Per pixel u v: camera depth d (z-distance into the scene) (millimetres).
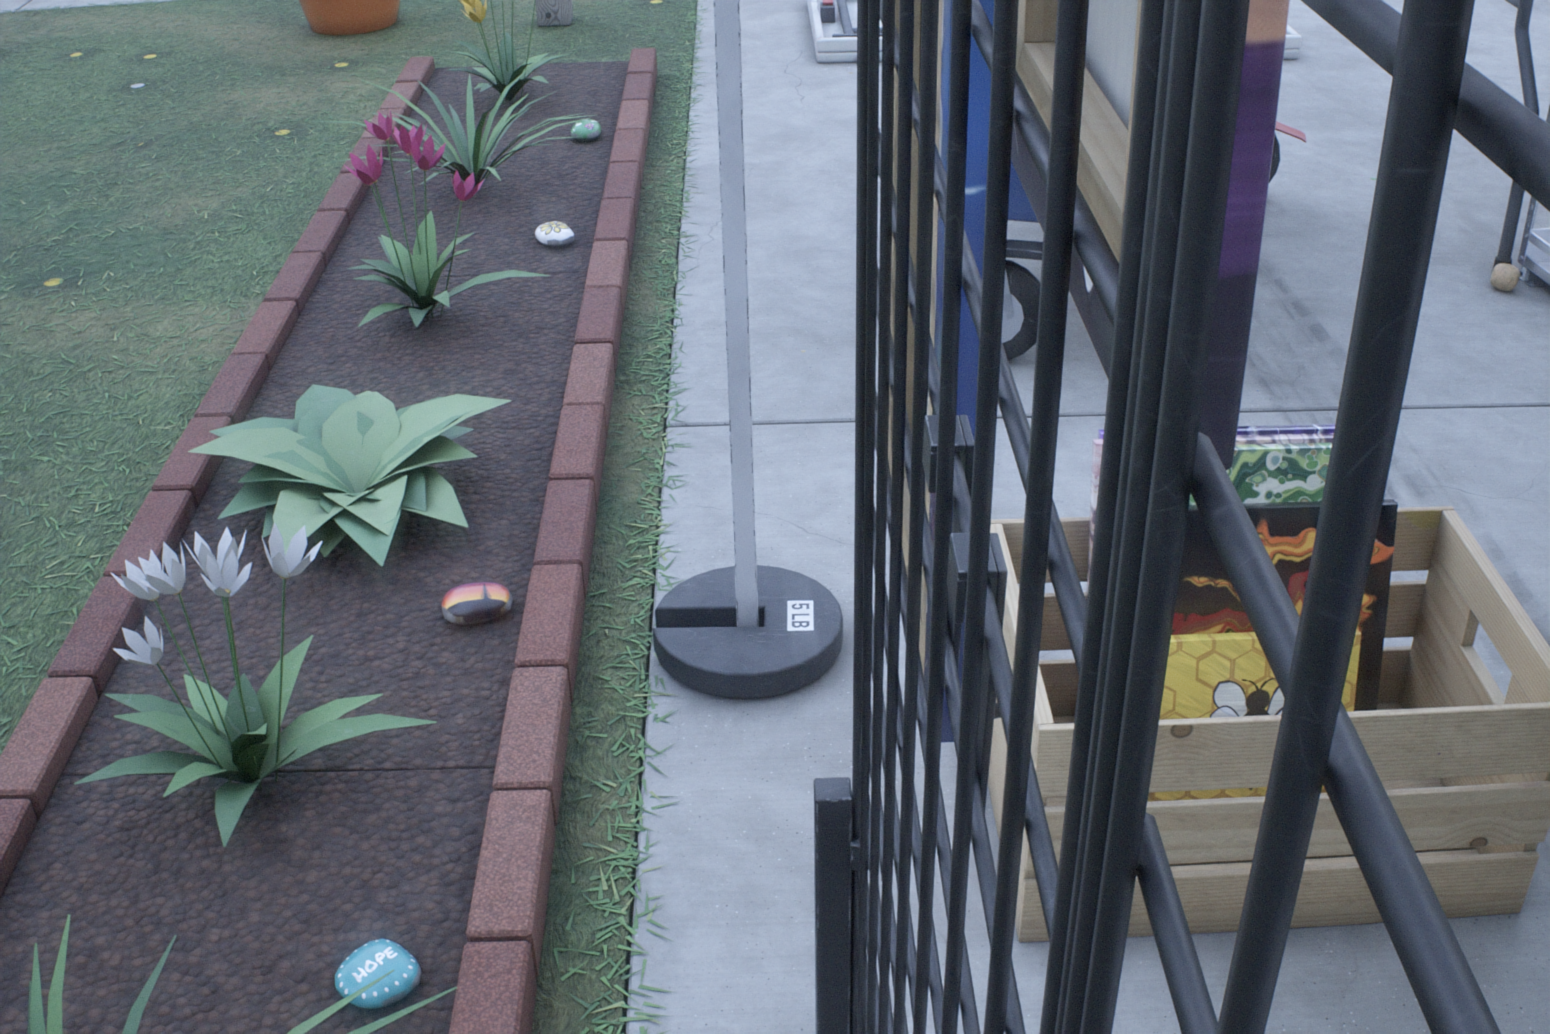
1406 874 162
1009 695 433
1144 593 240
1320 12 172
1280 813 179
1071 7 286
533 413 2351
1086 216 315
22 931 1485
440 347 2544
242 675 1672
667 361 2566
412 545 2055
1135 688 250
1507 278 2745
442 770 1684
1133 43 376
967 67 445
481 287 2740
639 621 1966
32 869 1556
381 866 1563
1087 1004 289
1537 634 1476
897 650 741
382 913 1509
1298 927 1518
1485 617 1566
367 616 1923
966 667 460
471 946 1434
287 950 1468
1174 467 228
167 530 2040
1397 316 146
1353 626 166
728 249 1644
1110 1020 290
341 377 2462
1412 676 1756
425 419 2162
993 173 383
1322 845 1461
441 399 2176
